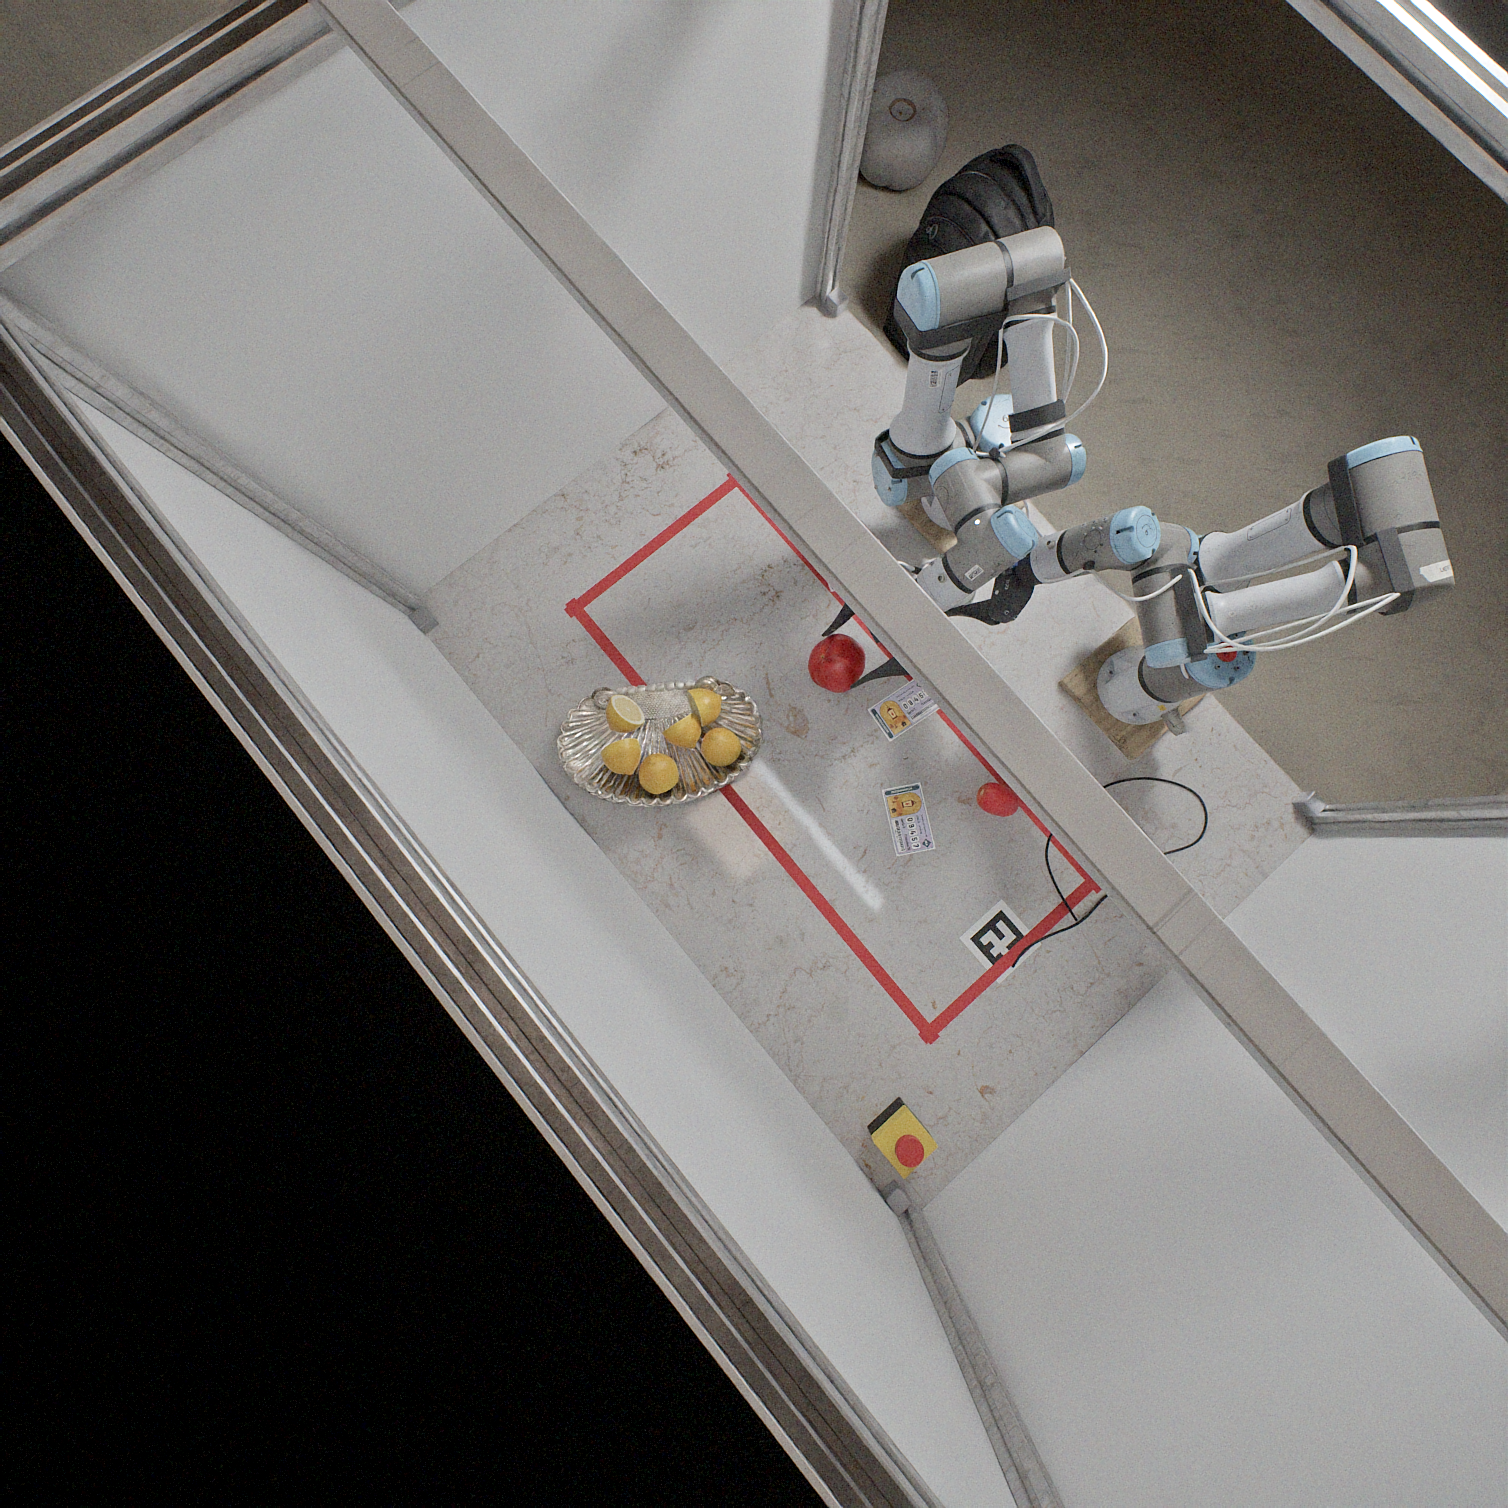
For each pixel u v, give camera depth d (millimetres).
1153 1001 1016
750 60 742
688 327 1028
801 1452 347
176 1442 228
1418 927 784
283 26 453
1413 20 468
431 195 629
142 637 570
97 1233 250
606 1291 472
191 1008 353
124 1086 296
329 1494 253
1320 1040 362
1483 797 837
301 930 473
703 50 697
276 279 597
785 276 1091
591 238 416
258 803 540
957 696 383
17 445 409
